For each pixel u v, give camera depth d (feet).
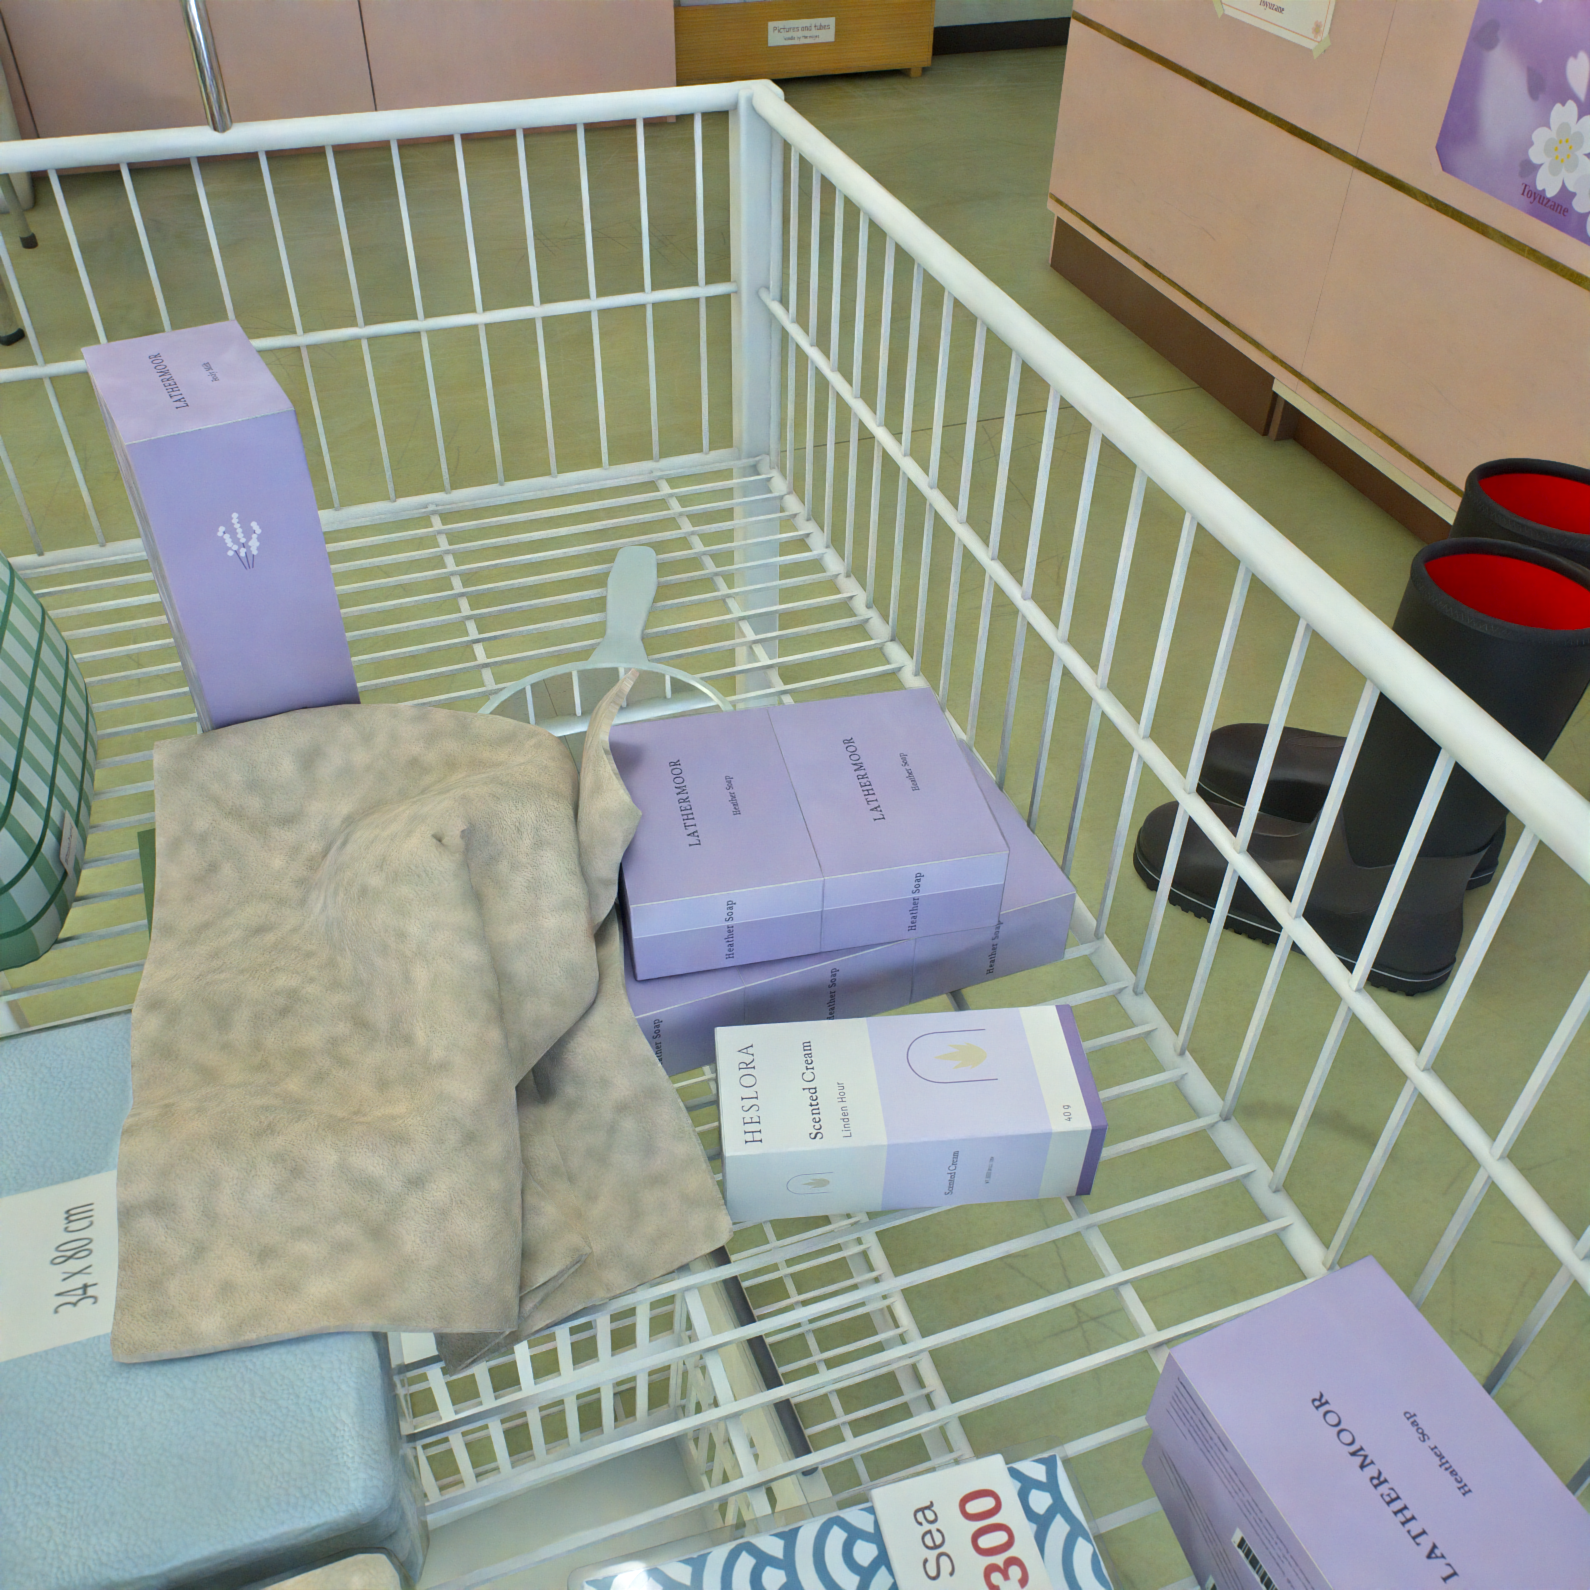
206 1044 1.329
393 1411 1.202
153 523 1.441
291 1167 1.192
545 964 1.415
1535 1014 4.262
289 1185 1.186
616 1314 3.493
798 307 8.003
